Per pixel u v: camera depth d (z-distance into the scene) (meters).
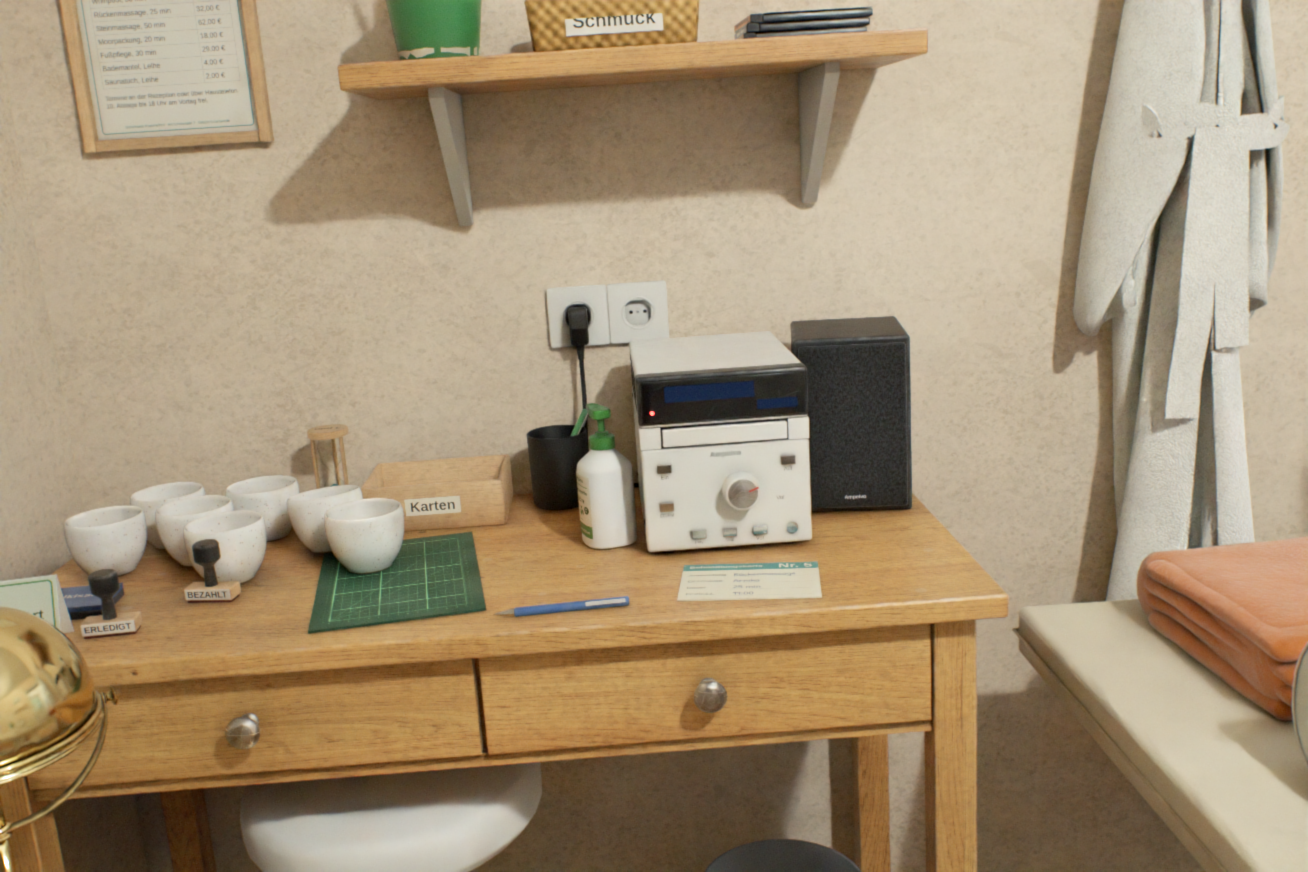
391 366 1.638
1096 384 1.686
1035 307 1.657
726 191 1.603
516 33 1.546
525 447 1.671
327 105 1.557
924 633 1.226
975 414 1.688
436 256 1.607
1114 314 1.591
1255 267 1.516
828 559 1.325
